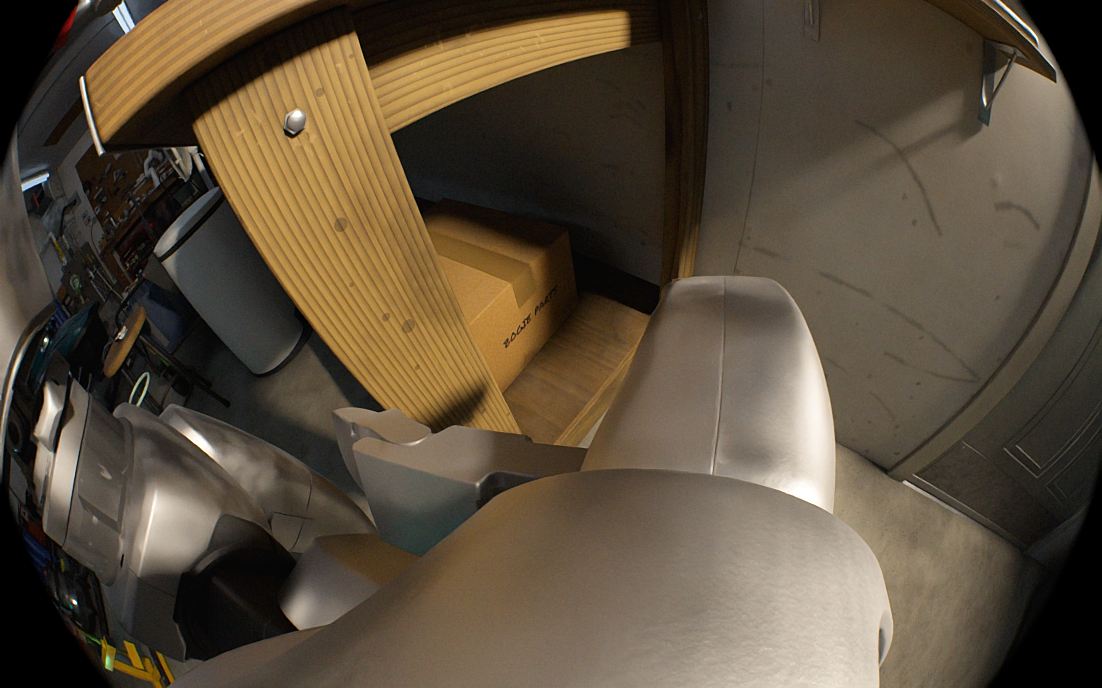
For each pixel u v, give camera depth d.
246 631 0.064
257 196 0.121
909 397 0.477
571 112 0.653
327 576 0.099
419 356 0.246
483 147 0.898
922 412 0.460
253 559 0.102
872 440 0.609
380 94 0.176
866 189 0.368
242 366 1.220
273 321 1.098
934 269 0.332
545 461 0.066
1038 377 0.161
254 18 0.062
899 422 0.522
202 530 0.079
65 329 0.737
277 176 0.125
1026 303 0.174
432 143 1.031
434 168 1.124
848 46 0.249
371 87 0.140
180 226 0.675
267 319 1.070
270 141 0.114
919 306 0.385
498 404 0.350
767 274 0.605
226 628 0.062
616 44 0.307
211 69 0.072
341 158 0.147
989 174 0.171
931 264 0.333
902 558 0.437
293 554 0.697
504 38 0.217
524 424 0.645
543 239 0.656
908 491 0.542
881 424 0.567
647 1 0.305
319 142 0.134
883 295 0.438
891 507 0.539
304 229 0.148
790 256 0.545
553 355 0.736
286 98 0.110
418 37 0.171
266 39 0.086
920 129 0.241
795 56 0.318
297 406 1.039
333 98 0.128
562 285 0.727
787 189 0.473
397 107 0.189
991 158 0.155
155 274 0.703
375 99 0.145
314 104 0.122
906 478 0.545
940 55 0.140
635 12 0.301
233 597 0.071
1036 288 0.144
